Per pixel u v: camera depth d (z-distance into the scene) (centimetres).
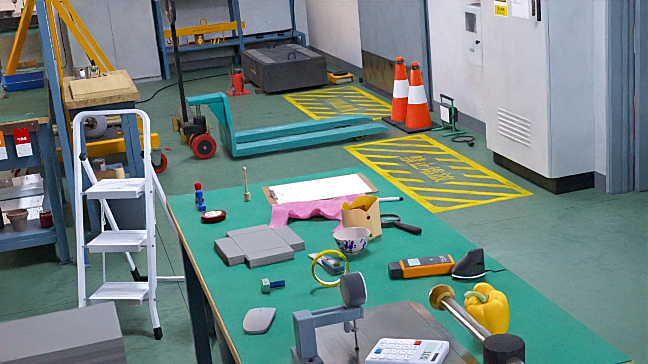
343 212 254.3
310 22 1090.3
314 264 225.1
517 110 554.3
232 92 913.4
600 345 186.6
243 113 824.0
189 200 305.9
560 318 199.6
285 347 198.2
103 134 714.6
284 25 1097.8
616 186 525.0
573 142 529.7
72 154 614.4
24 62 988.6
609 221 486.5
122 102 532.8
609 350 184.4
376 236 257.5
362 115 736.6
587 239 465.2
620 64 506.3
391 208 279.6
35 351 280.1
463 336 195.7
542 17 507.8
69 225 562.2
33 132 479.5
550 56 512.2
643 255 439.5
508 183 563.4
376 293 220.8
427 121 707.8
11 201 553.5
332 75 919.1
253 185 315.8
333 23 1000.0
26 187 563.6
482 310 189.7
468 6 635.3
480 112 676.6
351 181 308.7
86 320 298.6
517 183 561.8
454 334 196.9
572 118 525.6
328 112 796.2
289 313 214.5
